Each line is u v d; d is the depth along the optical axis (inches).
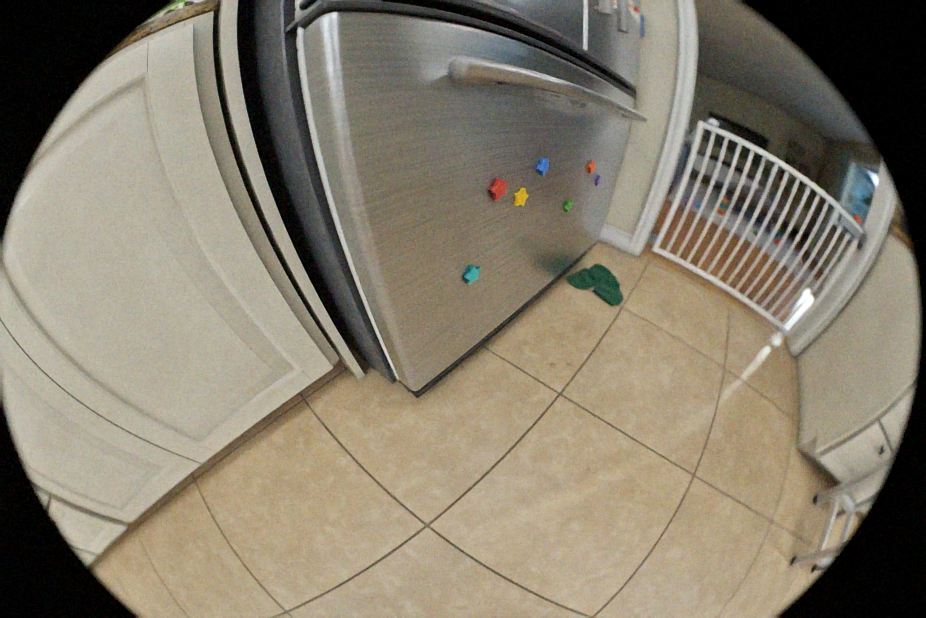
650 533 14.44
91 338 5.64
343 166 7.33
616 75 13.70
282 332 16.88
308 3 2.26
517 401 25.22
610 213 41.99
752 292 37.53
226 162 8.68
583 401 24.83
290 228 16.49
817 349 19.07
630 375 26.56
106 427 6.79
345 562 14.11
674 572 10.50
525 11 5.36
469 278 16.28
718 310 33.58
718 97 73.29
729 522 12.32
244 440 21.23
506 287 21.79
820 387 15.34
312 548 14.62
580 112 13.94
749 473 15.49
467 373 27.57
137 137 3.72
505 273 20.16
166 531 10.71
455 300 17.16
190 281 10.15
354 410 24.59
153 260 7.85
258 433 22.00
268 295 14.62
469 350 24.10
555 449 21.62
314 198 10.38
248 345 15.20
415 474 20.39
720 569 8.39
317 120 6.33
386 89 6.02
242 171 10.48
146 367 9.36
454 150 9.77
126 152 3.68
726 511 13.42
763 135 67.41
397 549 15.50
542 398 25.33
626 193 37.32
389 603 11.53
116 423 7.60
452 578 13.66
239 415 16.90
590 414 23.79
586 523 16.41
